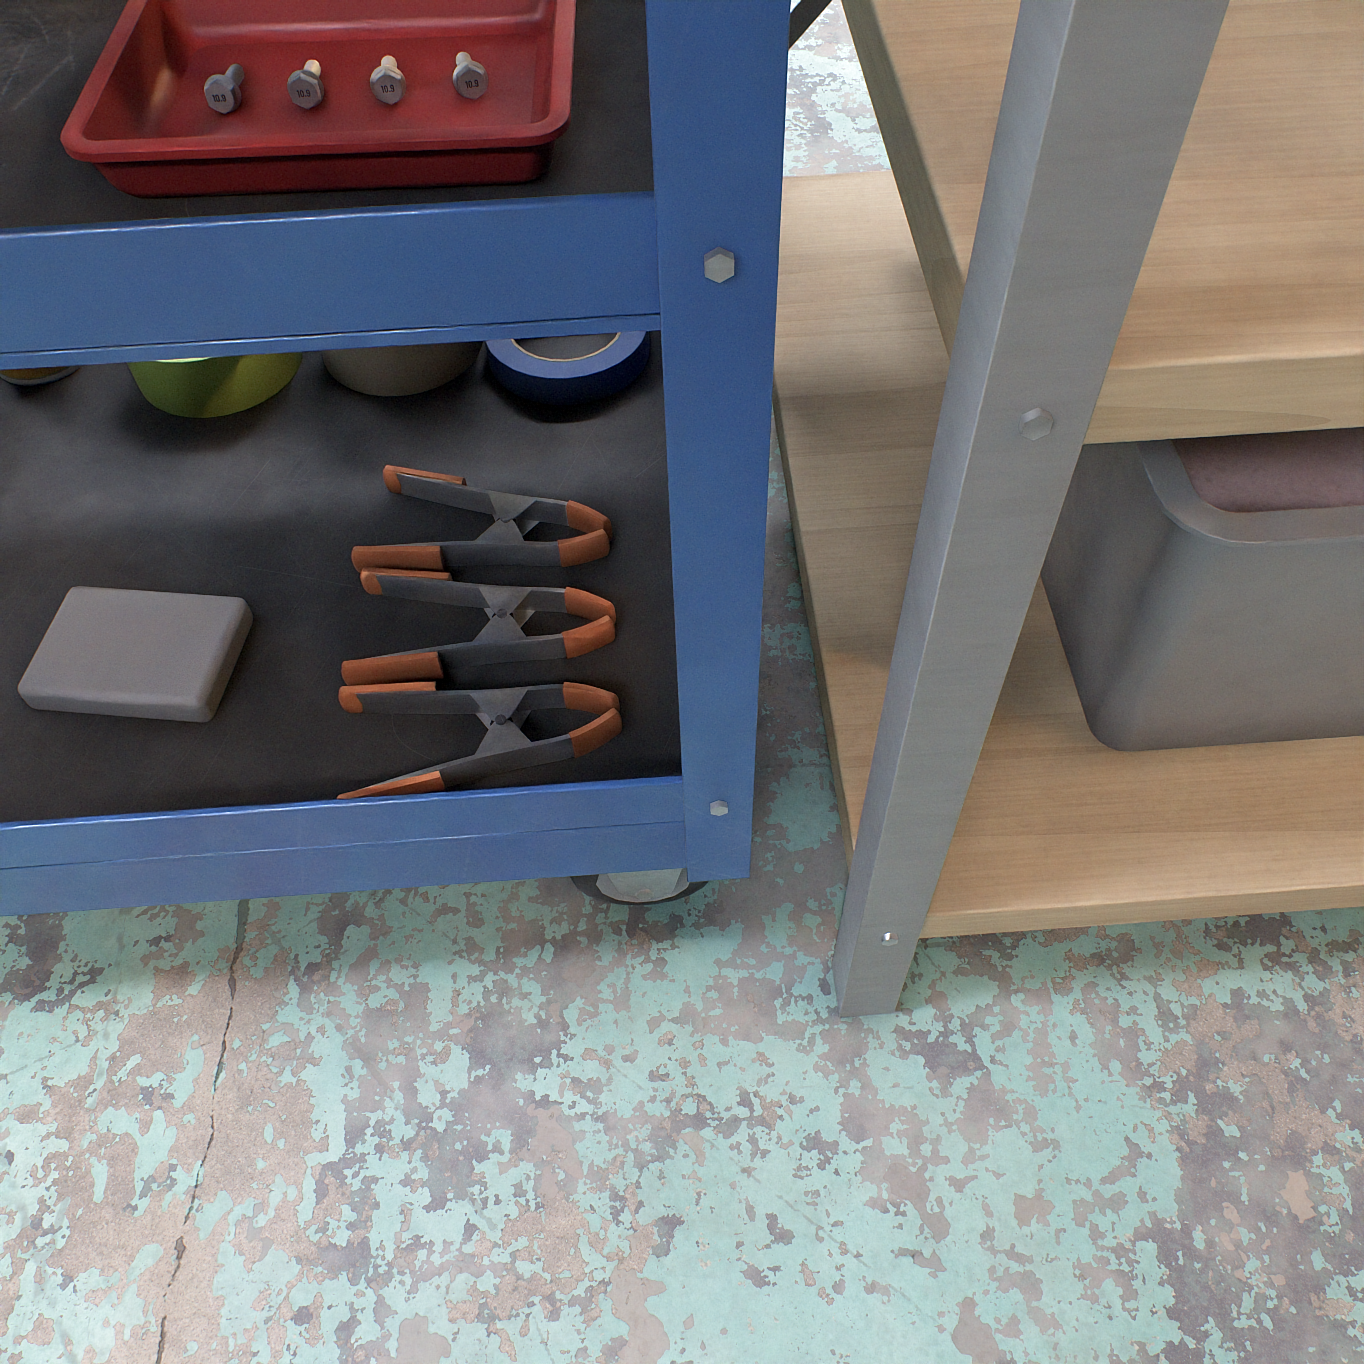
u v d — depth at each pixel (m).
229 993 0.788
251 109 0.438
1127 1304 0.670
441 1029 0.770
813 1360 0.657
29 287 0.346
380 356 0.802
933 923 0.668
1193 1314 0.666
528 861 0.665
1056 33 0.273
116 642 0.679
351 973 0.794
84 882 0.650
